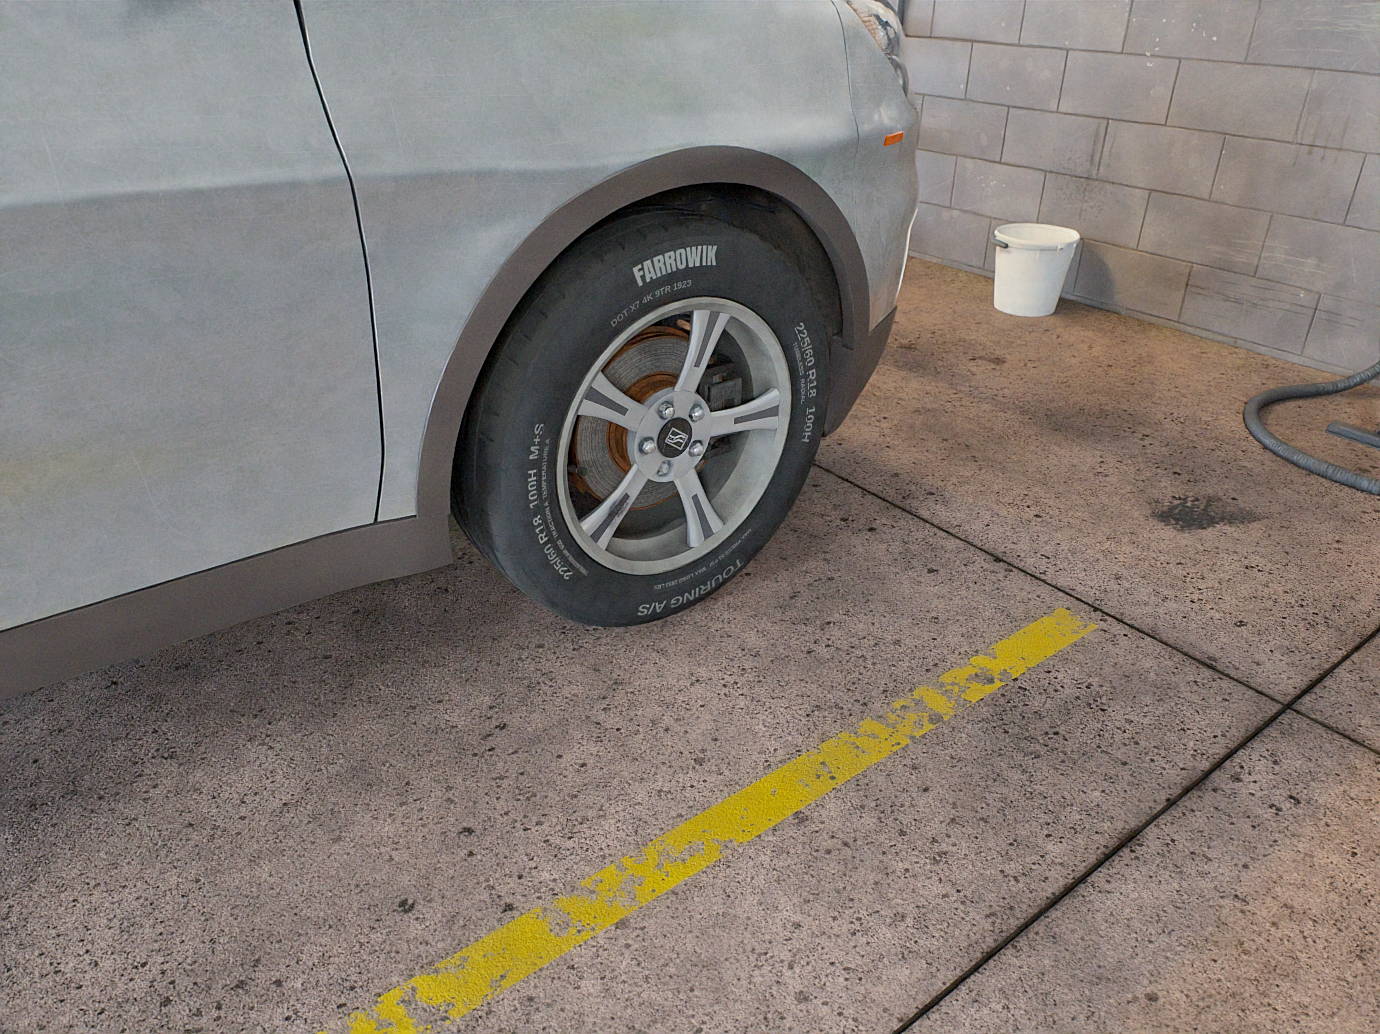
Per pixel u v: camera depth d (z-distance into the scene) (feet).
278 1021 3.779
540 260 4.463
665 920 4.199
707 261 5.100
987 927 4.188
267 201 3.739
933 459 8.118
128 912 4.198
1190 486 7.759
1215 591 6.463
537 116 4.314
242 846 4.515
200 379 3.866
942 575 6.587
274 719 5.264
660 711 5.359
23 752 5.023
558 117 4.368
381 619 6.067
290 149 3.752
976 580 6.539
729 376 5.922
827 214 5.485
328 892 4.301
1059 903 4.300
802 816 4.719
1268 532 7.145
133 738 5.123
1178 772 5.008
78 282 3.498
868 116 5.596
